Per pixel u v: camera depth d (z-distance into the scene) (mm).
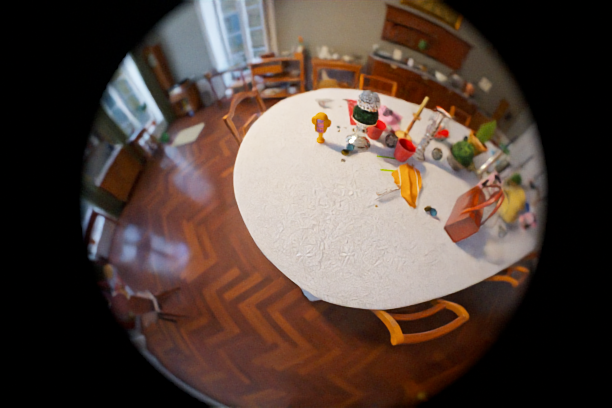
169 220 1270
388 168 673
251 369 623
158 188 1489
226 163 1637
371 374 598
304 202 591
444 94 1516
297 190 616
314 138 759
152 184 1529
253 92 795
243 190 614
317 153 708
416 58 1456
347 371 645
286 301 997
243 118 2084
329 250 506
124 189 1239
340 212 572
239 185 626
